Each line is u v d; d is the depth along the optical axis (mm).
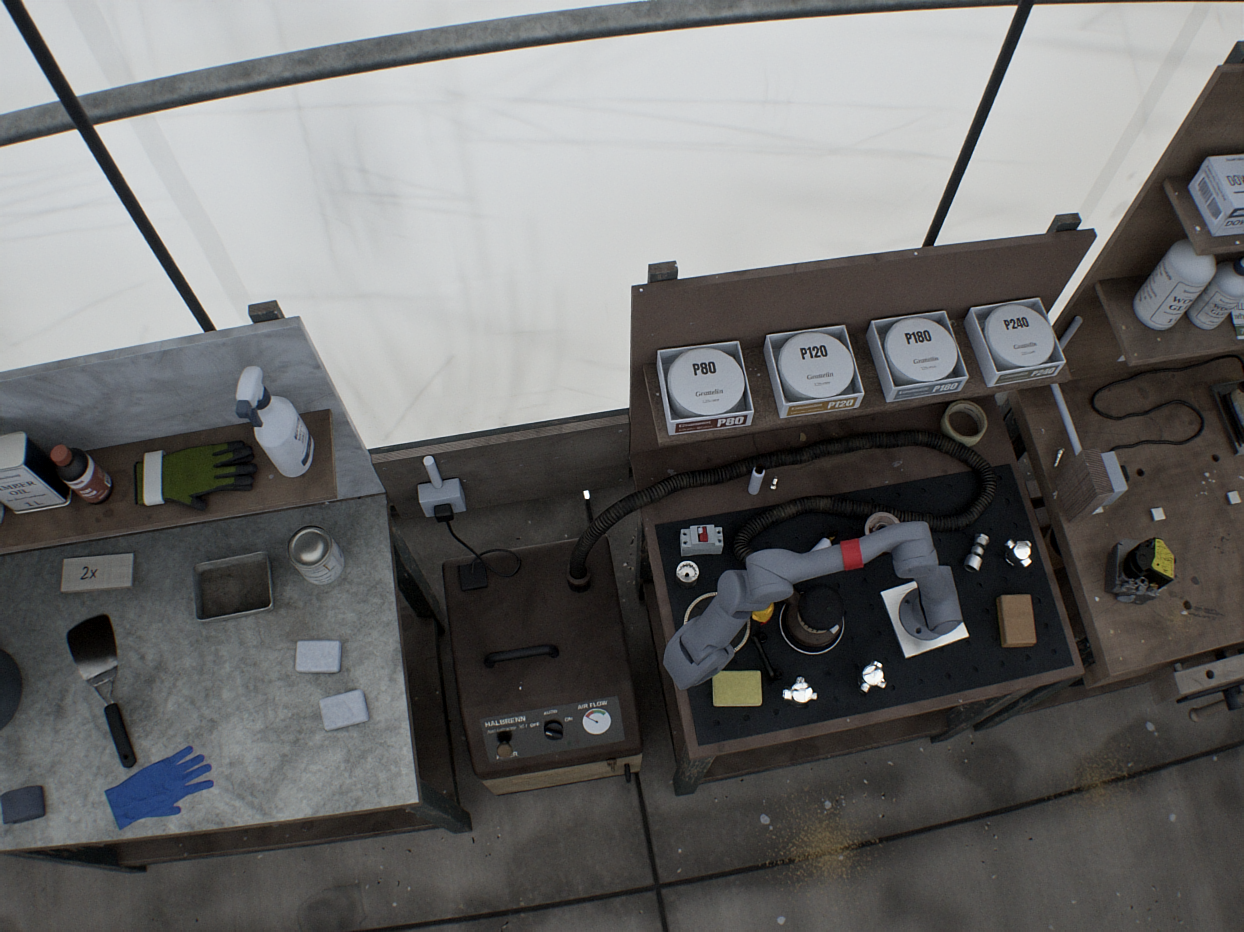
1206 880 2594
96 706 1892
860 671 1956
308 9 1435
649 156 1895
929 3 1478
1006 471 2132
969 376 1814
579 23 1421
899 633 1973
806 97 1816
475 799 2684
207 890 2557
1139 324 1775
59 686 1905
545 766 2265
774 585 1574
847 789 2709
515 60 1617
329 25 1472
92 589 1979
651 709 2793
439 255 2054
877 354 1795
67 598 1980
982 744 2759
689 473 2082
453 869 2607
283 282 2024
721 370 1747
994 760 2741
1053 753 2748
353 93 1610
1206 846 2633
